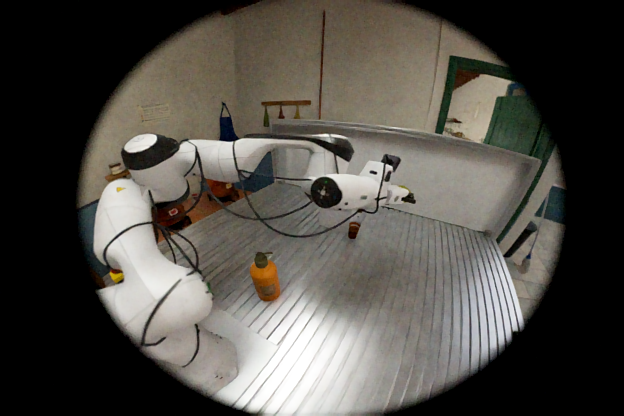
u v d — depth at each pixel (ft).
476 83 9.142
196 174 1.266
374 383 1.107
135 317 0.514
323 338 1.502
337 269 2.307
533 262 5.554
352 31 3.773
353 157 3.636
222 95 5.701
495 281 2.007
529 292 4.302
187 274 0.753
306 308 1.828
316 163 1.297
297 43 4.455
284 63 4.963
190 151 1.166
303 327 1.597
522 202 4.174
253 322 1.628
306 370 1.243
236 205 3.680
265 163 7.492
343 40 4.005
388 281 2.178
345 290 2.018
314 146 1.260
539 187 3.752
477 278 2.091
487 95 7.588
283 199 4.037
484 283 2.000
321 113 5.481
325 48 4.301
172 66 3.706
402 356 1.319
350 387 1.086
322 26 3.926
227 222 3.125
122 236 0.697
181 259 2.248
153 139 0.916
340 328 1.599
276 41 4.600
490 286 1.941
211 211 5.182
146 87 3.376
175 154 1.094
